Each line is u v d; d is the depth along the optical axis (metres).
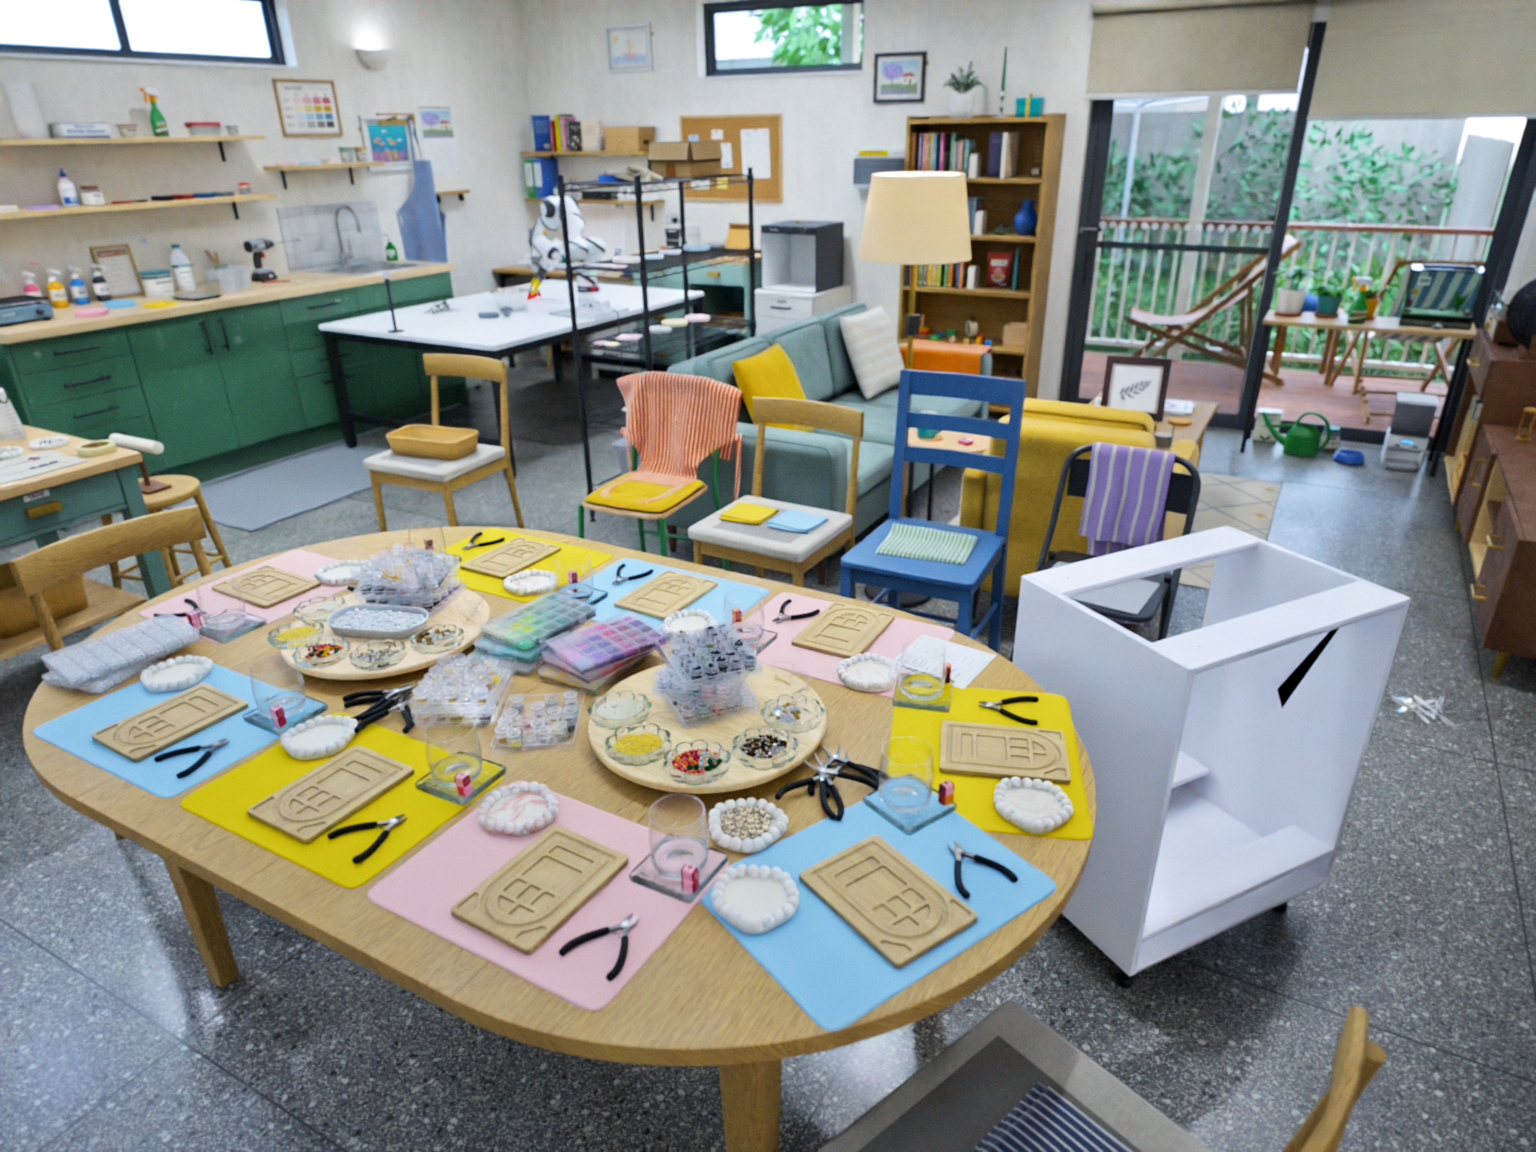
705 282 6.476
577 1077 1.920
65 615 3.285
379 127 6.255
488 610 2.008
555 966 1.198
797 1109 1.852
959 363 5.073
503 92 7.085
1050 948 2.203
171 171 5.236
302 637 1.894
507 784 1.533
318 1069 1.945
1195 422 4.473
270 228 5.774
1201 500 4.759
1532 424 3.863
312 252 6.029
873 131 6.160
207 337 4.954
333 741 1.634
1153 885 2.095
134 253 5.158
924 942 1.211
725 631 1.728
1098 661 1.894
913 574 2.944
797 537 3.215
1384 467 5.164
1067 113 5.588
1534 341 4.004
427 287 6.128
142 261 5.200
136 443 3.498
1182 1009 2.047
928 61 5.845
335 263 6.180
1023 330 5.946
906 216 3.137
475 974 1.190
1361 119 4.915
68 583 3.266
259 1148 1.795
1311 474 5.101
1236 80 5.114
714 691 1.708
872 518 4.156
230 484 5.173
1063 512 3.293
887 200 3.157
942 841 1.395
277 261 5.852
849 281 6.614
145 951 2.232
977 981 1.186
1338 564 4.071
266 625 2.040
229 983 2.141
